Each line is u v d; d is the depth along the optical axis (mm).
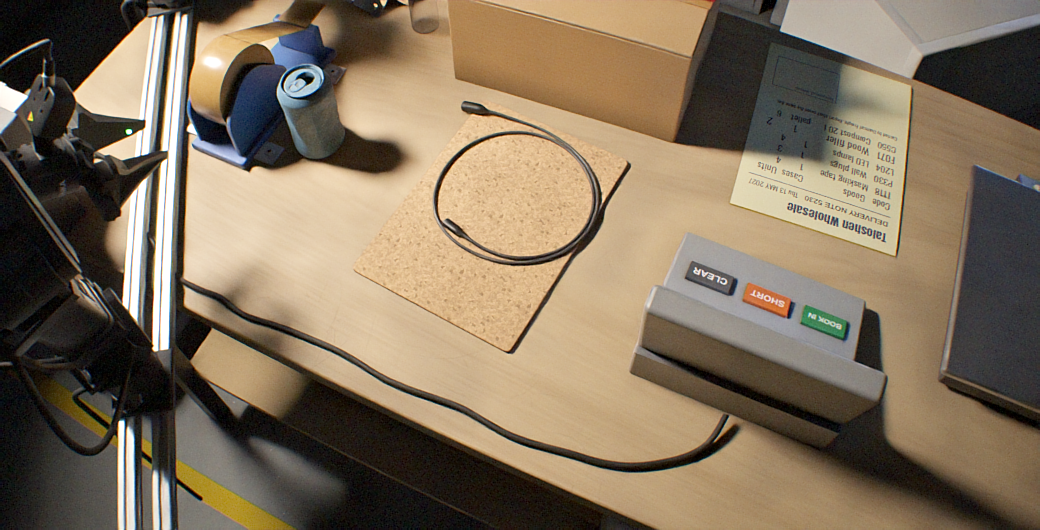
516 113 1004
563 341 839
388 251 900
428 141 989
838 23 1388
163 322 841
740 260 863
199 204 950
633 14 888
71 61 2350
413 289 873
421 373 824
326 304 871
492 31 944
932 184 934
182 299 879
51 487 1615
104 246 921
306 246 912
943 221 904
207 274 896
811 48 1064
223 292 882
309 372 836
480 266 886
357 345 843
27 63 2362
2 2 2303
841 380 628
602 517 1321
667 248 896
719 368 728
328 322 859
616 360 825
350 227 924
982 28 1231
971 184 872
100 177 706
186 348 1799
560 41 913
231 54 904
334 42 1092
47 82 647
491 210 926
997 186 867
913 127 985
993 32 1226
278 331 854
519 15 905
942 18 1243
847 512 726
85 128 760
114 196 725
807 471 751
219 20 1132
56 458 1653
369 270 887
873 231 896
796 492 741
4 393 1740
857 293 856
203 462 1650
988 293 791
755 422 779
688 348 714
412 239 908
